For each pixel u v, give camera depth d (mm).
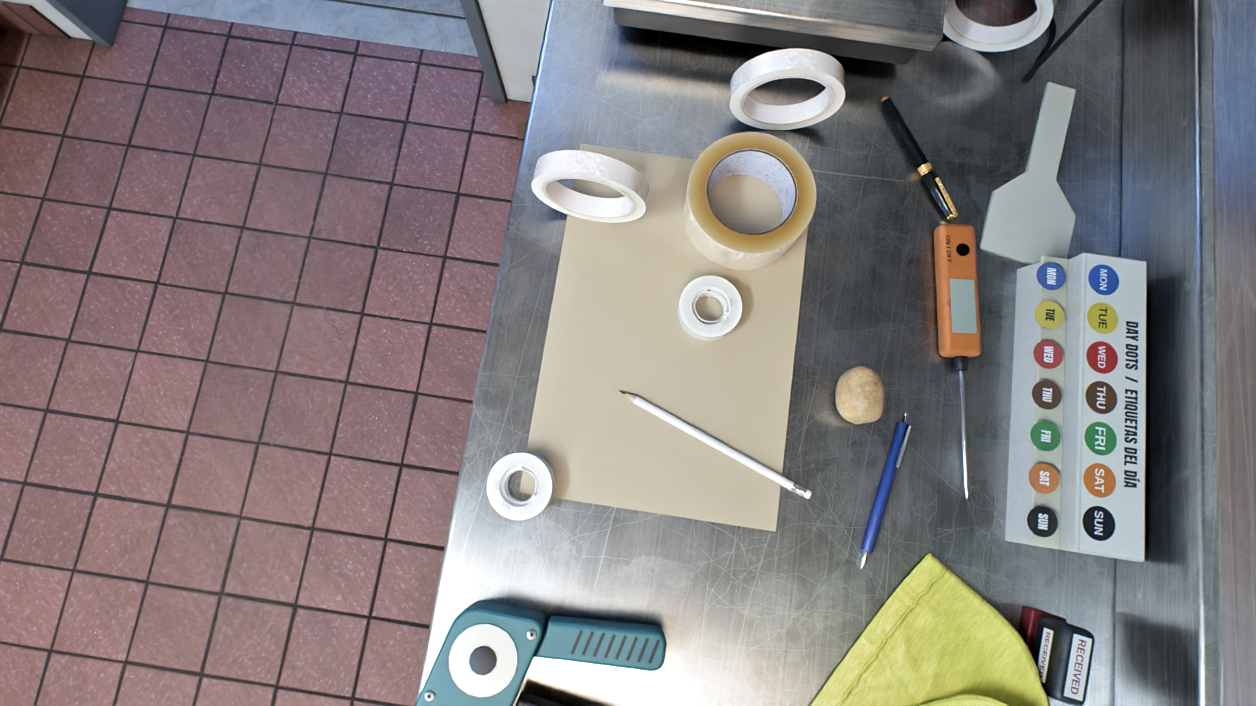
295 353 1508
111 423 1477
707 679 569
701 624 577
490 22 1350
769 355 617
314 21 1662
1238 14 233
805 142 660
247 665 1387
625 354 616
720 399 609
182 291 1533
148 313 1524
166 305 1527
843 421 610
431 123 1614
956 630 573
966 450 595
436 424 1481
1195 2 592
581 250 634
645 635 543
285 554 1429
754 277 631
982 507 597
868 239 642
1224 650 203
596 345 618
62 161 1588
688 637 575
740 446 602
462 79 1636
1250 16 228
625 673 569
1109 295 571
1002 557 589
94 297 1528
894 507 596
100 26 1600
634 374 613
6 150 1591
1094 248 642
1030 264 636
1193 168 566
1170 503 538
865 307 629
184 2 1669
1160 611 533
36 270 1539
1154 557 546
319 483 1456
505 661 531
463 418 1484
